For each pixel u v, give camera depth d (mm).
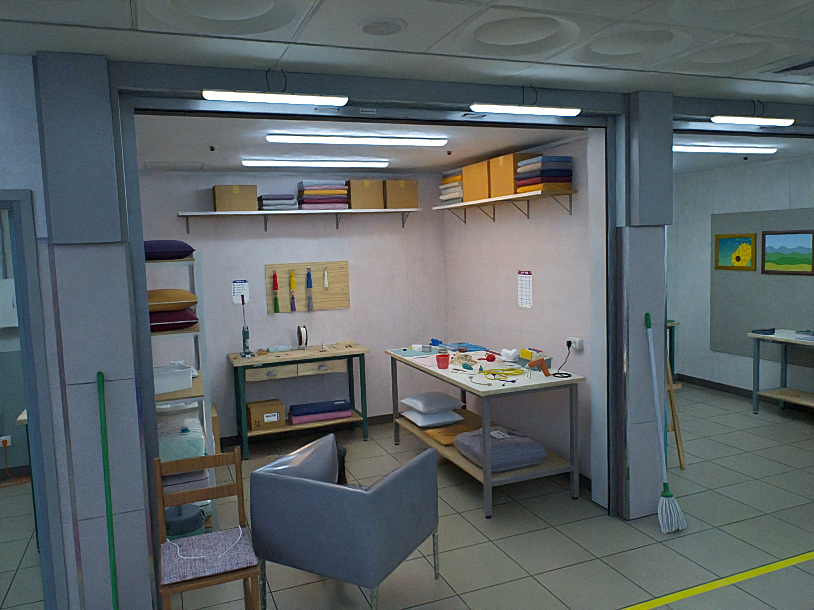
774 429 5718
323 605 3189
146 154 4466
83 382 2806
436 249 6446
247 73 2973
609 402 3993
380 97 3210
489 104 3383
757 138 4800
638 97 3703
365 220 6148
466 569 3486
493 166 4919
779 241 6342
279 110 3123
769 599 3098
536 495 4451
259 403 5668
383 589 3316
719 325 7104
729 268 6906
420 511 3165
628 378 3922
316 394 6095
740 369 6897
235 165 5233
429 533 3273
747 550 3579
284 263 5879
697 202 7286
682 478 4660
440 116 3439
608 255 3907
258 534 3077
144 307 2955
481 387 4078
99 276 2799
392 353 5460
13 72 2630
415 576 3433
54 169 2635
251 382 5859
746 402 6647
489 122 3548
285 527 2983
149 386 2988
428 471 3249
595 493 4284
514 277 5255
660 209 3818
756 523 3903
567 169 4429
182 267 5566
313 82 3089
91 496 2852
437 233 6437
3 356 5116
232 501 4546
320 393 6109
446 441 4846
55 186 2641
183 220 5541
